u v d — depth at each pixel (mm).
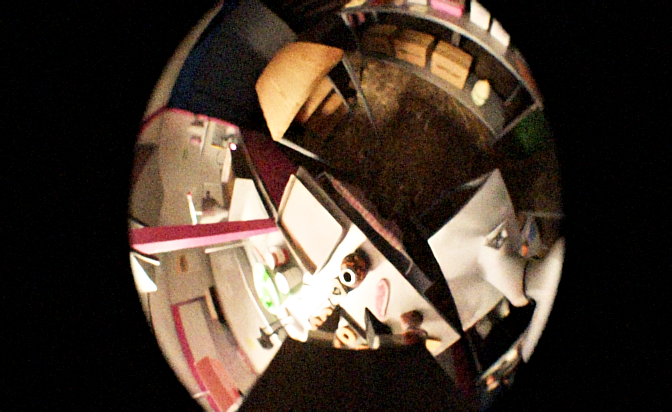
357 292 413
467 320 273
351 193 475
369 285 394
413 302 329
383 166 1244
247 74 1885
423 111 1012
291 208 521
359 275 332
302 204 488
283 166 1153
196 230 217
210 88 1224
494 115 477
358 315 413
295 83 453
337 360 56
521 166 439
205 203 424
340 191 477
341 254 436
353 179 1392
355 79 501
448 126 906
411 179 1127
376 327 102
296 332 598
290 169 1229
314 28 1743
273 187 760
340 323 445
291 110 457
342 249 434
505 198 217
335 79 1463
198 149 764
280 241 590
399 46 700
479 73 531
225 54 933
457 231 323
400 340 75
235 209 682
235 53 1146
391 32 643
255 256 732
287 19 2234
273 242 621
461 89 614
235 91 1941
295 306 572
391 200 1222
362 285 405
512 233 167
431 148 1017
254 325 949
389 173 1220
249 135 1136
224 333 720
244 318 917
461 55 383
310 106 1055
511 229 177
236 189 622
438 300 991
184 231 172
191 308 531
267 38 1470
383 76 1161
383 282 364
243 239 860
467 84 569
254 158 848
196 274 853
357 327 416
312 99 1046
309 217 476
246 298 1110
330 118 1428
